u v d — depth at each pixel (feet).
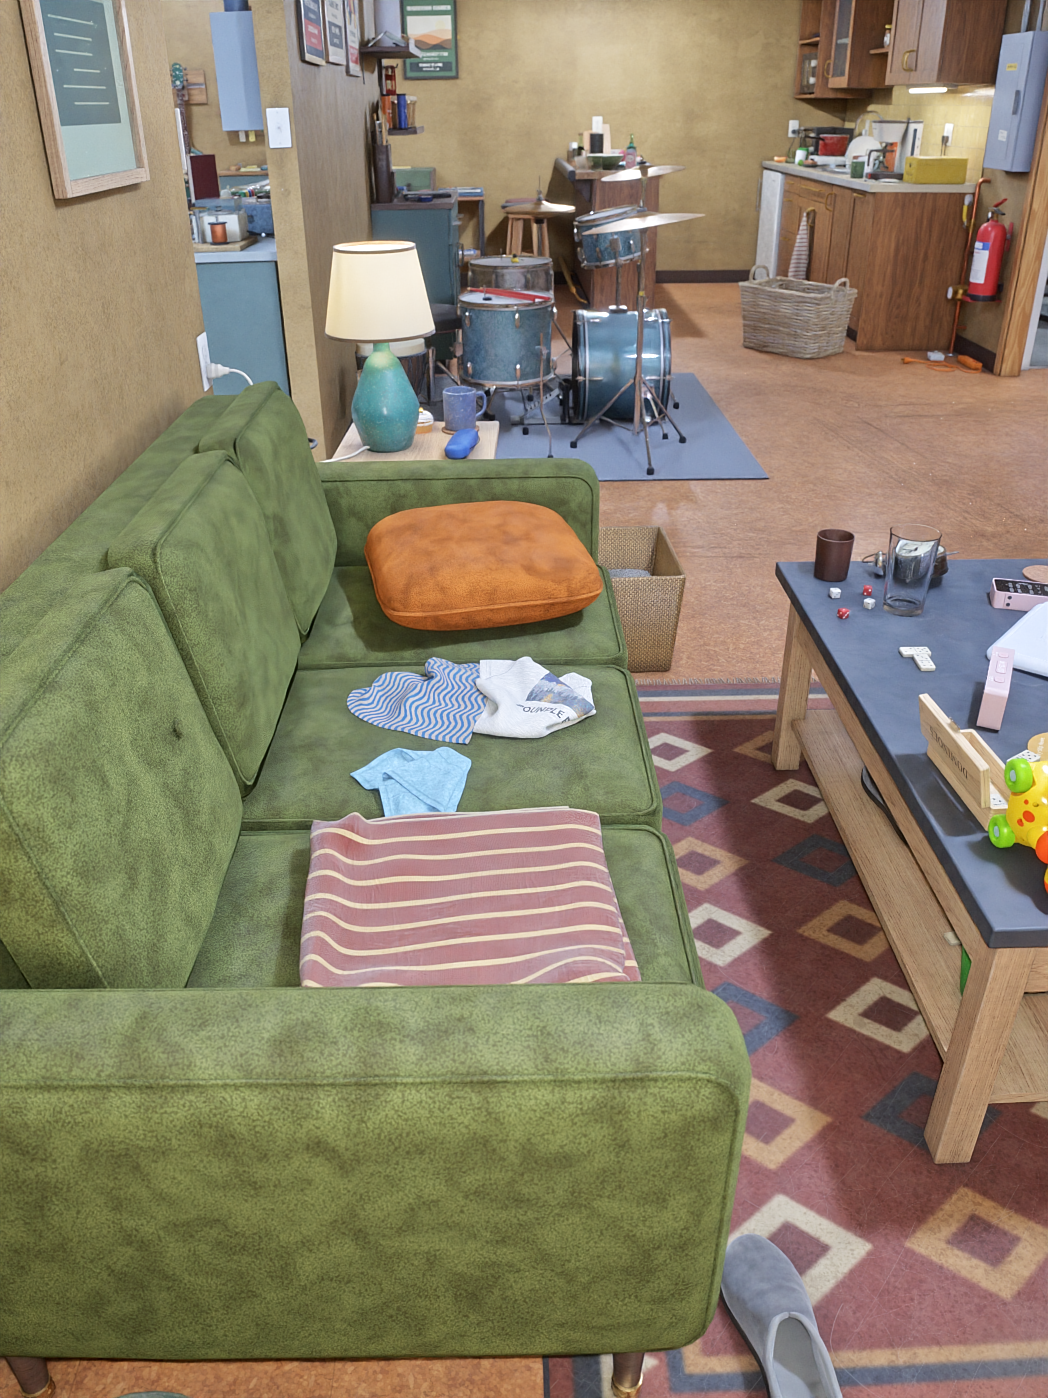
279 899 4.324
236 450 5.704
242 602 5.081
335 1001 3.030
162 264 6.644
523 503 6.867
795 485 13.137
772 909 6.264
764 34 25.067
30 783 3.039
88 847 3.218
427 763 5.105
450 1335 3.353
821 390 17.422
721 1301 4.193
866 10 21.931
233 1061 2.863
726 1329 4.092
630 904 4.281
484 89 25.598
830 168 23.345
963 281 19.185
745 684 8.667
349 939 3.940
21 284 4.662
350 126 15.132
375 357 7.949
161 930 3.529
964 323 19.656
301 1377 3.966
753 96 25.731
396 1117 2.840
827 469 13.694
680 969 3.998
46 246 4.923
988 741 5.054
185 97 25.418
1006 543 11.378
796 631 7.017
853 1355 3.988
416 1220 3.034
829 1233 4.442
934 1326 4.076
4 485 4.497
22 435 4.672
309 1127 2.837
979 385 17.705
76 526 4.789
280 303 12.091
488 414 15.836
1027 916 3.967
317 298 12.279
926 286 19.614
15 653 3.498
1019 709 5.314
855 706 5.473
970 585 6.672
